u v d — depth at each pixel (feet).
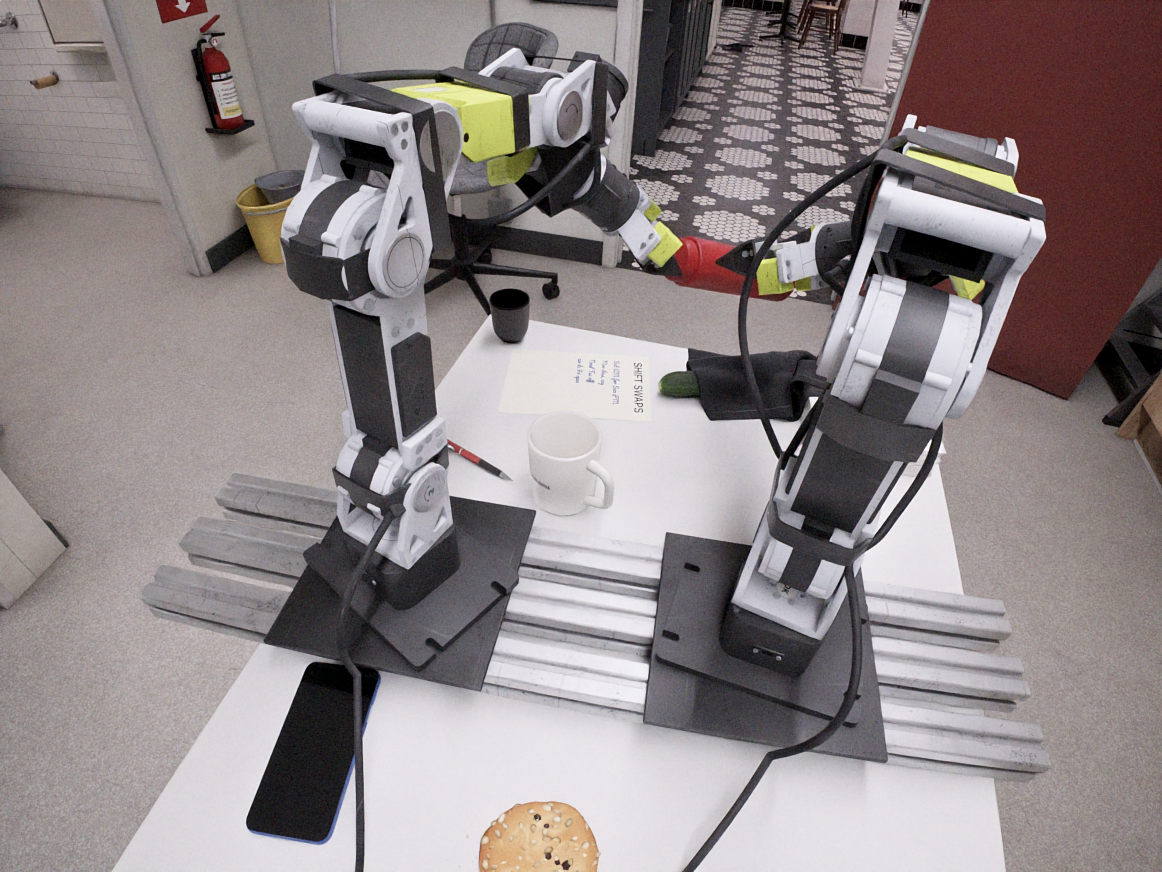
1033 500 5.817
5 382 6.461
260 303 7.768
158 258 8.591
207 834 1.514
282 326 7.405
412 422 1.517
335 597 1.889
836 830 1.598
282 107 8.357
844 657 1.781
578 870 1.486
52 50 8.490
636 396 2.896
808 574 1.484
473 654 1.777
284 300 7.835
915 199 0.935
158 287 8.002
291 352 7.028
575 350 3.148
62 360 6.783
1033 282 6.557
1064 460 6.261
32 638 4.311
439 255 8.840
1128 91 5.131
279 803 1.561
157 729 3.923
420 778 1.660
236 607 1.864
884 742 1.628
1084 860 3.519
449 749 1.723
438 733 1.754
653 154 12.209
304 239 1.162
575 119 1.565
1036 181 6.012
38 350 6.911
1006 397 7.012
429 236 1.277
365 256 1.189
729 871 1.523
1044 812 3.745
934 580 2.209
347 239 1.137
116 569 4.809
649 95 11.476
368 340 1.380
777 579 1.564
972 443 6.389
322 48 7.664
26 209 9.867
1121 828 3.650
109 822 3.478
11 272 8.262
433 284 7.273
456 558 1.915
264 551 2.021
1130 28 4.861
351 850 1.518
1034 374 7.086
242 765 1.650
